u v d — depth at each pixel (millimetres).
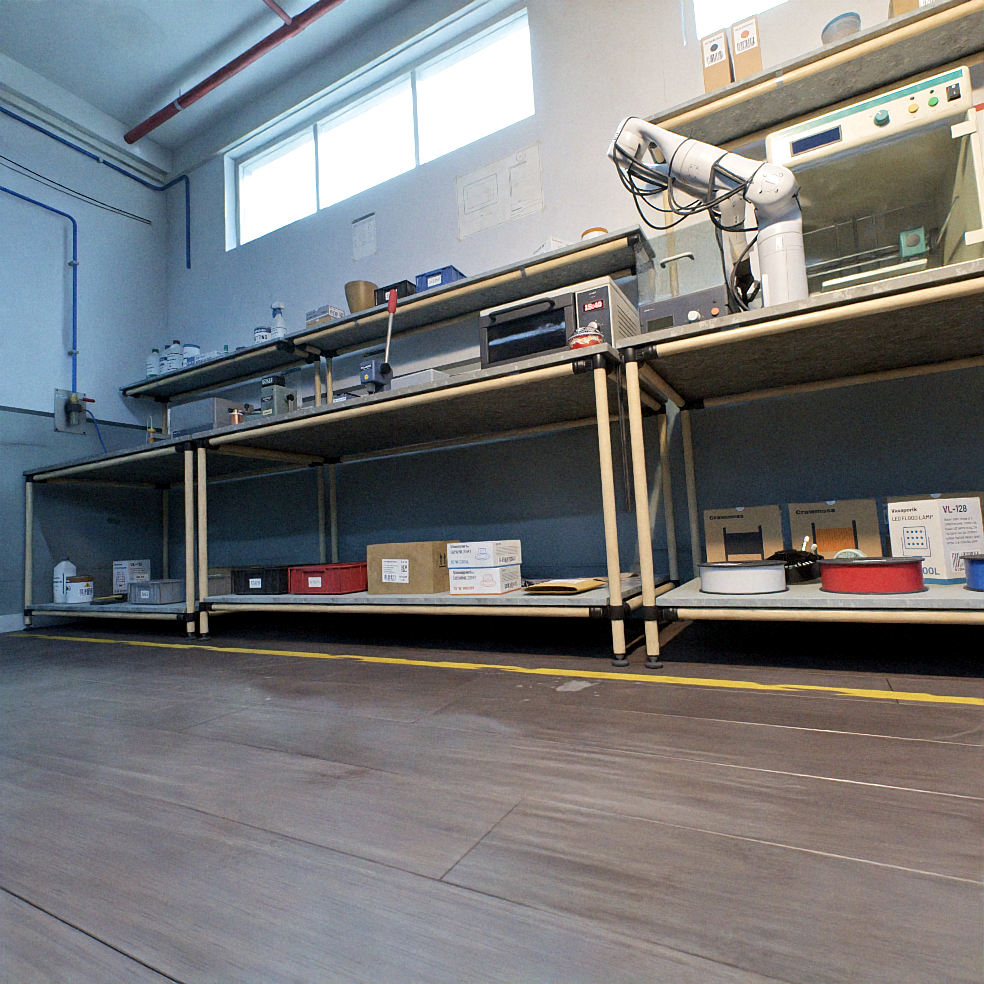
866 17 1813
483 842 595
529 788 717
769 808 633
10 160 2922
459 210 2542
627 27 2199
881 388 1751
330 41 2915
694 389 1823
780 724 896
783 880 504
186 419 2498
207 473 3099
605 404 1398
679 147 1379
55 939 479
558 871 536
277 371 2981
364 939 458
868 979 391
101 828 673
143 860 596
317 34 2871
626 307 1769
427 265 2616
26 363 2911
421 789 731
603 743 857
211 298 3381
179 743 964
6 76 2883
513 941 446
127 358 3355
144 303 3472
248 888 536
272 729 1012
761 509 1649
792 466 1859
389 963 430
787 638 1563
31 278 2963
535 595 1518
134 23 2758
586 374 1584
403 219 2697
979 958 404
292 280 3049
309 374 2956
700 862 538
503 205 2432
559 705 1061
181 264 3542
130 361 3369
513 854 569
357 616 2589
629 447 2123
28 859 611
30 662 1845
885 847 546
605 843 580
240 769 833
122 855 609
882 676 1136
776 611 1194
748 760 766
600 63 2247
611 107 2216
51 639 2378
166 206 3648
